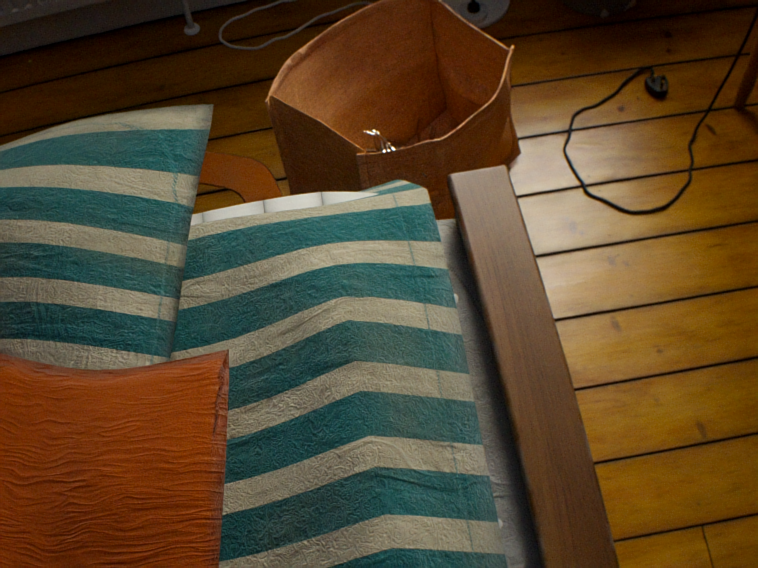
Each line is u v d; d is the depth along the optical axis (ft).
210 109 4.224
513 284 3.555
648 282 5.575
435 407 3.390
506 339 3.468
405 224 3.774
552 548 3.113
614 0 6.333
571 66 6.375
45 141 4.280
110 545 3.118
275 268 3.770
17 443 3.397
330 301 3.549
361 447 3.237
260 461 3.497
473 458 3.355
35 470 3.331
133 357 3.550
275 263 3.781
